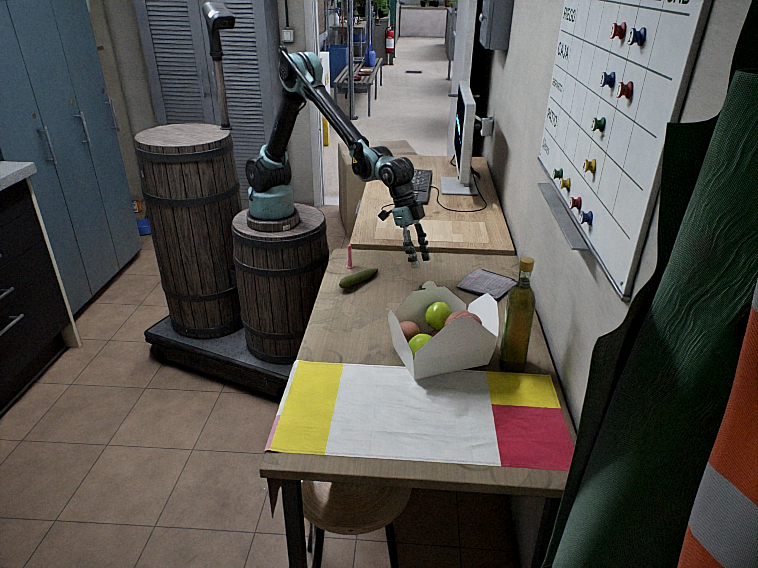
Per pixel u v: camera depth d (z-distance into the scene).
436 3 14.757
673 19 0.812
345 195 3.710
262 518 1.860
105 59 3.800
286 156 2.005
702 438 0.603
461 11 3.181
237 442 2.154
